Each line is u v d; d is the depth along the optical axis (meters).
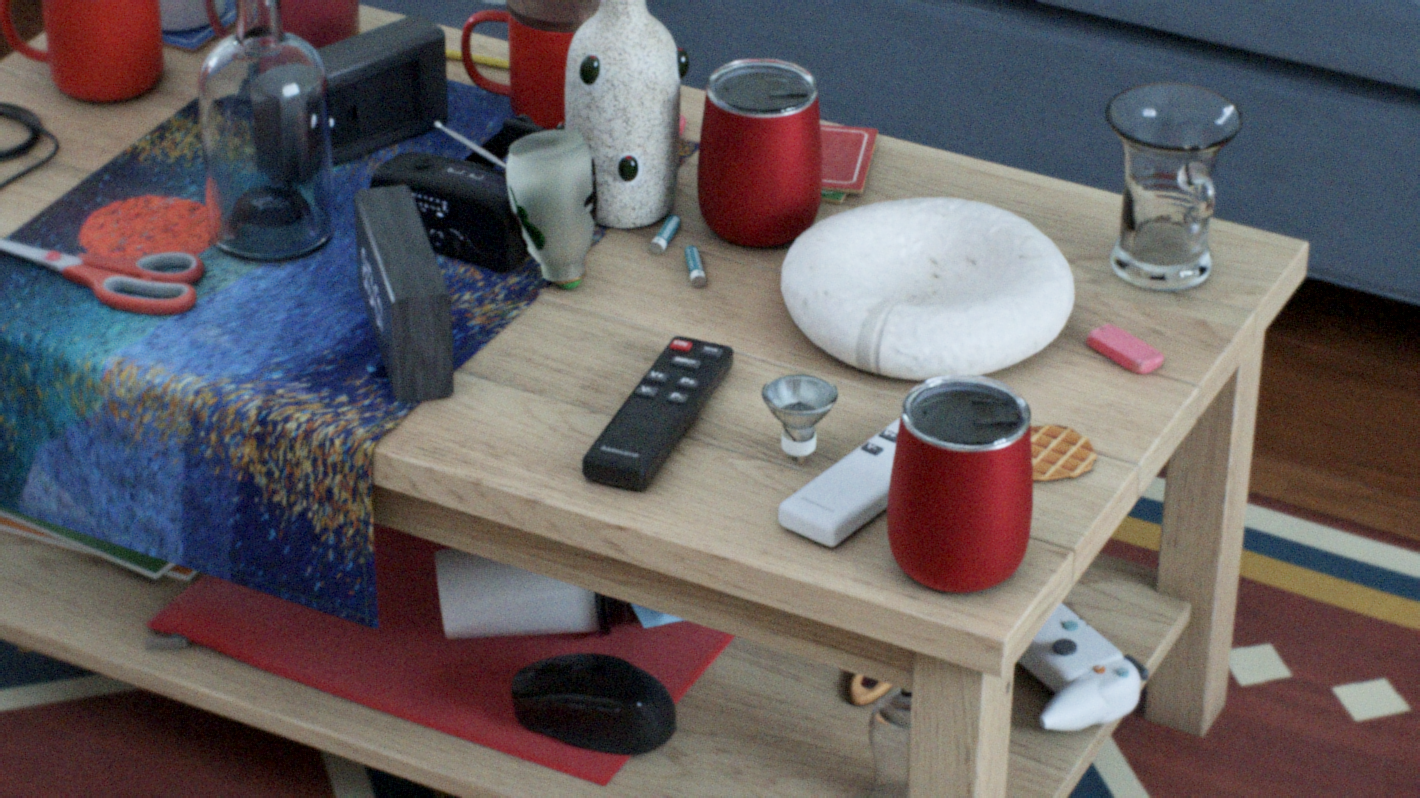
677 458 2.393
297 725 2.626
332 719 2.628
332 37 2.806
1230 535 2.731
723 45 3.339
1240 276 2.596
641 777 2.575
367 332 2.519
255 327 2.523
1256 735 2.818
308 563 2.475
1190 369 2.490
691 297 2.565
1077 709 2.602
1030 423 2.229
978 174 2.718
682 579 2.328
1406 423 3.201
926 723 2.315
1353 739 2.814
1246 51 3.129
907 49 3.247
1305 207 3.133
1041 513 2.342
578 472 2.378
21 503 2.584
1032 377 2.480
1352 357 3.295
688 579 2.324
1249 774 2.777
